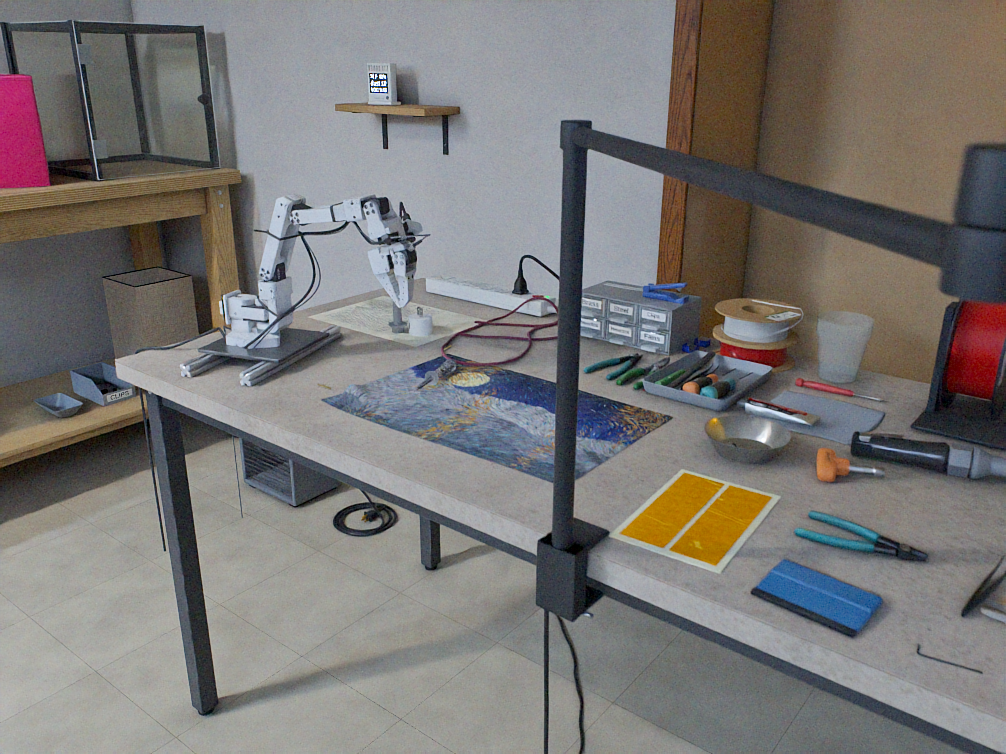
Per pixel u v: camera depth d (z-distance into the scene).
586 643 1.932
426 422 1.215
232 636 1.950
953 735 0.747
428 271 2.365
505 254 2.178
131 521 2.430
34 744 1.646
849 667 0.749
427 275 2.372
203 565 2.221
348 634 1.958
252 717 1.713
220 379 1.376
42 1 2.680
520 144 2.057
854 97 1.893
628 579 0.879
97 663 1.864
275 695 1.771
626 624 1.998
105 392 2.740
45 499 2.548
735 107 1.906
